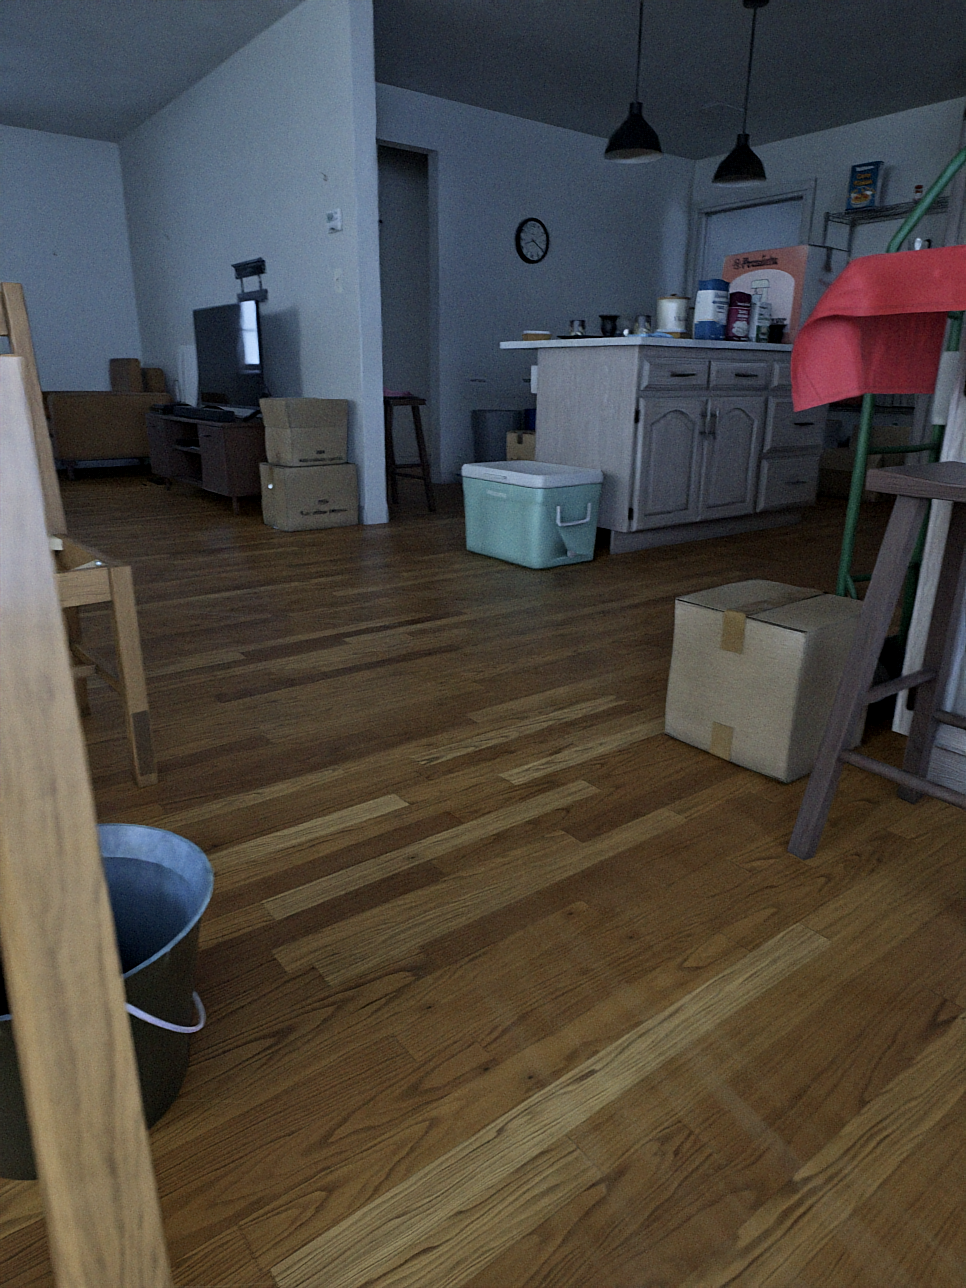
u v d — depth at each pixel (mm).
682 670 1742
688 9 3961
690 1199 794
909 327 1291
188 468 5285
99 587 1435
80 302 6497
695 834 1429
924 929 1187
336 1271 727
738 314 3725
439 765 1672
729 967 1107
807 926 1191
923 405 5072
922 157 5392
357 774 1631
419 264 6790
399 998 1046
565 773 1644
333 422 4126
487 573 3301
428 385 7132
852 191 5505
